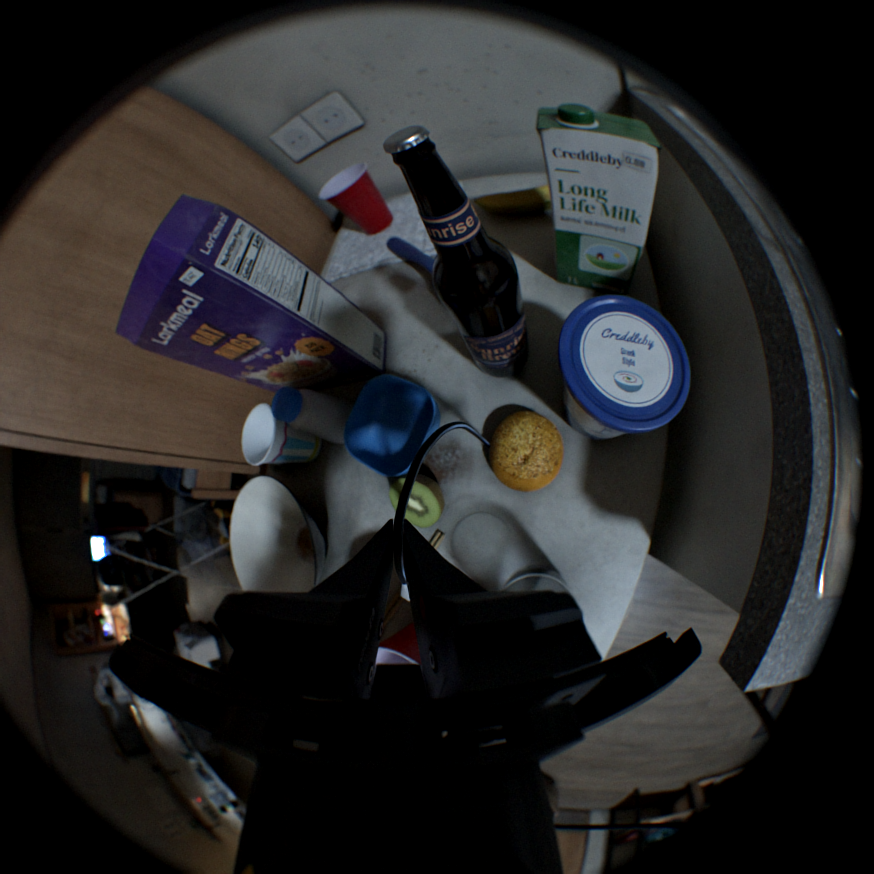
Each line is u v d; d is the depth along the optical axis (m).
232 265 0.146
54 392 0.151
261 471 0.487
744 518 0.072
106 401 0.224
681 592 0.540
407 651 0.178
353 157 0.307
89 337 0.179
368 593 0.068
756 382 0.064
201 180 0.215
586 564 0.208
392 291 0.355
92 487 2.384
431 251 0.325
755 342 0.058
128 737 0.730
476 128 0.209
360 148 0.285
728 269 0.065
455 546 0.275
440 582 0.072
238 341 0.235
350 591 0.068
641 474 0.191
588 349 0.136
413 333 0.329
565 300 0.238
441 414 0.300
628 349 0.123
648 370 0.116
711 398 0.125
